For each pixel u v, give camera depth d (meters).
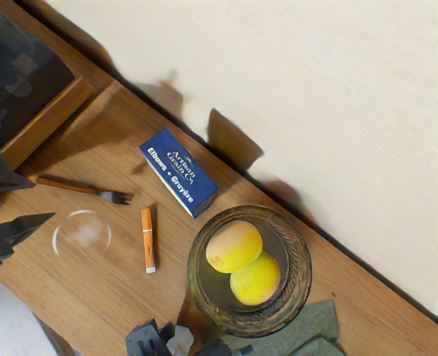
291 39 0.188
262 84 0.254
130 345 0.312
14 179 0.325
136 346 0.311
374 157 0.235
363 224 0.368
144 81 0.474
